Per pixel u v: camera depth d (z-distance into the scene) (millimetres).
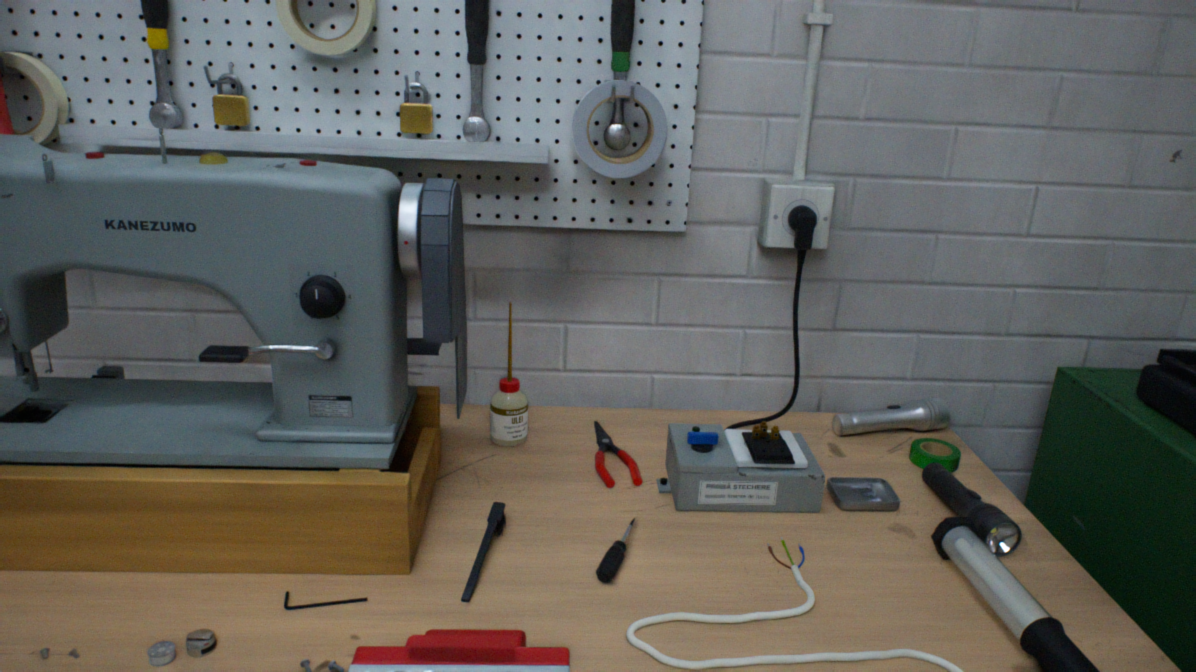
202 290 1203
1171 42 1154
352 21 1071
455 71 1097
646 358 1271
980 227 1229
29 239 799
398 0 1066
